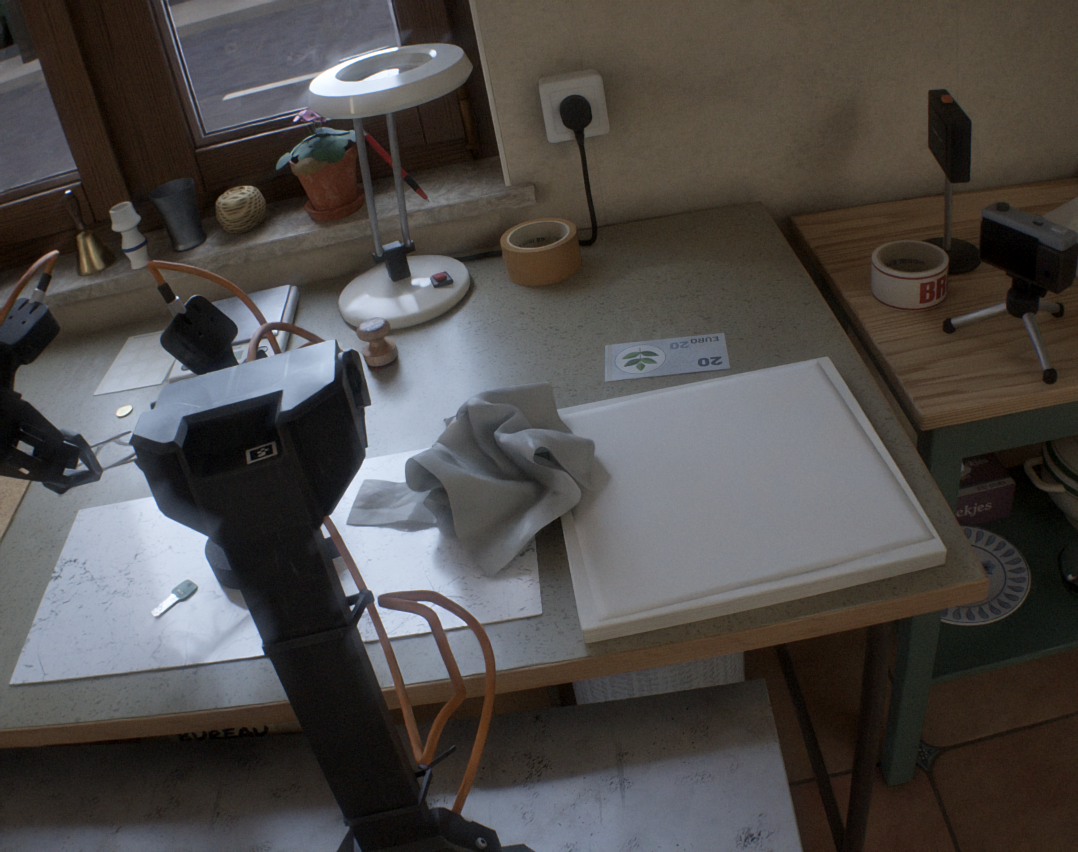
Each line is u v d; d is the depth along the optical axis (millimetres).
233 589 884
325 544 440
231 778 792
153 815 767
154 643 841
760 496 849
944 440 1027
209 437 414
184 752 821
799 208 1397
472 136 1412
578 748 770
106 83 1333
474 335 1186
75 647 850
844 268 1238
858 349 1544
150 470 412
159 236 1451
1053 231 933
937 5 1228
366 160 1109
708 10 1224
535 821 721
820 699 1572
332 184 1330
